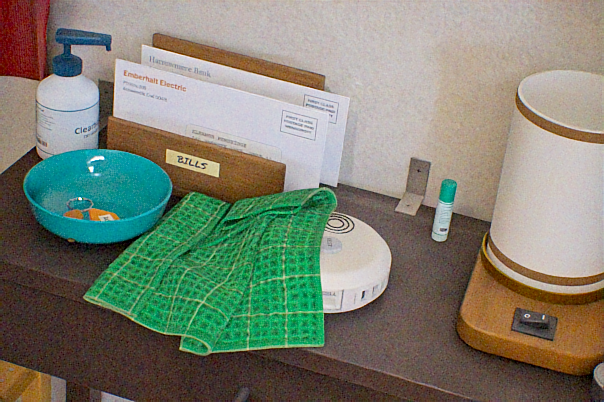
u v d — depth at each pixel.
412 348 1.064
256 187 1.208
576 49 1.171
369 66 1.252
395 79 1.249
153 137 1.226
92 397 1.541
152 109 1.265
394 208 1.274
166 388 1.141
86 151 1.221
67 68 1.239
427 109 1.253
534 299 1.103
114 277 1.097
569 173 1.036
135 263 1.117
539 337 1.054
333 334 1.070
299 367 1.076
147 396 1.154
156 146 1.230
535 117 1.034
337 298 1.083
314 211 1.161
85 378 1.171
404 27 1.219
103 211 1.168
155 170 1.208
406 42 1.226
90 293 1.081
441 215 1.209
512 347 1.053
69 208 1.170
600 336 1.065
